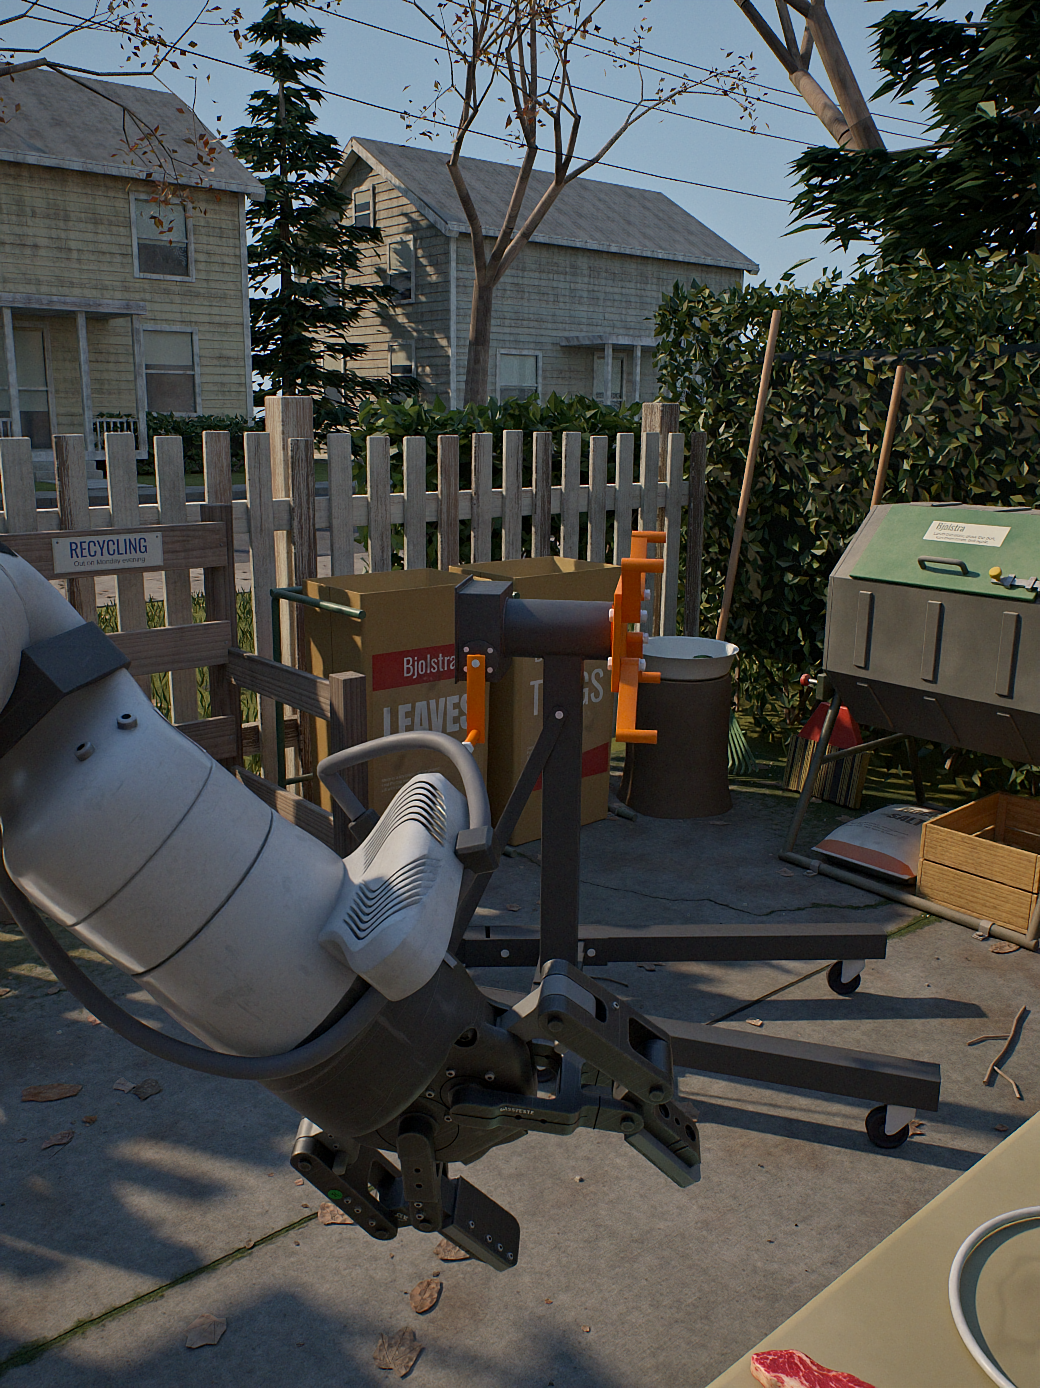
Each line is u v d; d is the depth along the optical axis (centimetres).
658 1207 177.6
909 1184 183.5
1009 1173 73.1
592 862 313.8
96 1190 180.0
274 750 326.5
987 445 349.4
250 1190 180.5
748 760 381.3
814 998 241.8
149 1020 230.3
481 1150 42.8
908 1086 187.3
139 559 275.8
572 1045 39.3
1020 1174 73.0
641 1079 39.9
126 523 287.1
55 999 238.1
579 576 319.1
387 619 281.2
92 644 37.2
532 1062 42.3
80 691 37.1
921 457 356.5
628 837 332.5
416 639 287.8
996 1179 72.5
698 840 330.7
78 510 279.0
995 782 354.2
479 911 282.3
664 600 418.9
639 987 245.8
